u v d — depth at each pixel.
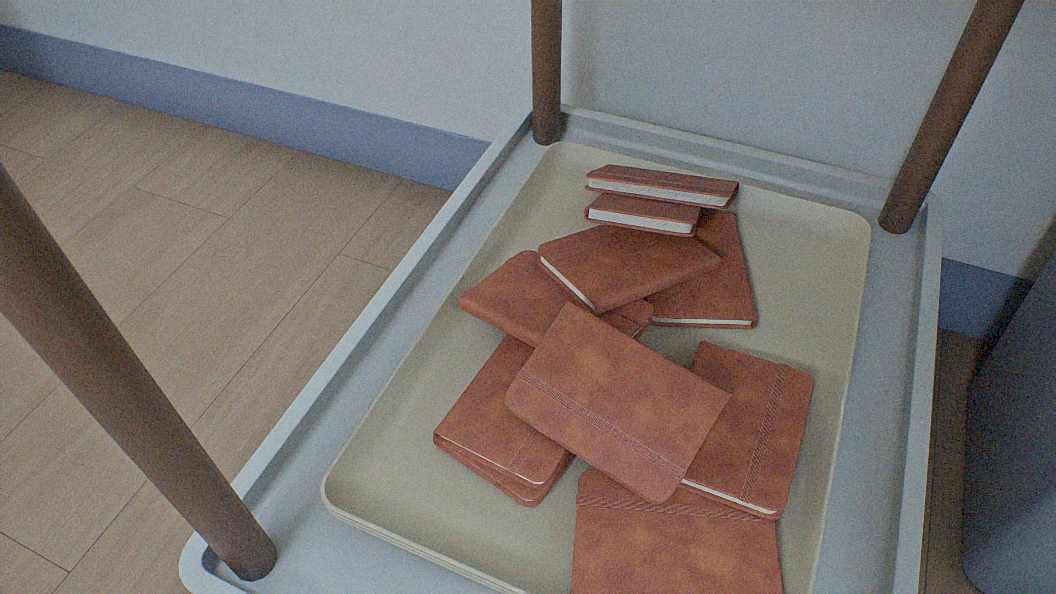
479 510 0.453
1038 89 0.591
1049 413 0.527
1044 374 0.556
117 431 0.302
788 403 0.478
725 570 0.410
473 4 0.763
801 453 0.474
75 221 0.962
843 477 0.478
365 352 0.553
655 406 0.443
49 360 0.264
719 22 0.667
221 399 0.762
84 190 1.007
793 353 0.530
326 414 0.519
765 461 0.444
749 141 0.744
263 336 0.819
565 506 0.453
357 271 0.886
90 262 0.908
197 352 0.806
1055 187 0.643
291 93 0.980
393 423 0.494
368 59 0.880
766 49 0.667
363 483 0.466
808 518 0.435
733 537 0.423
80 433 0.736
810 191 0.676
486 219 0.659
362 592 0.434
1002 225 0.691
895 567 0.415
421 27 0.813
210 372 0.786
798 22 0.637
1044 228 0.675
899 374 0.532
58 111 1.147
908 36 0.606
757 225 0.624
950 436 0.713
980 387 0.704
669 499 0.440
